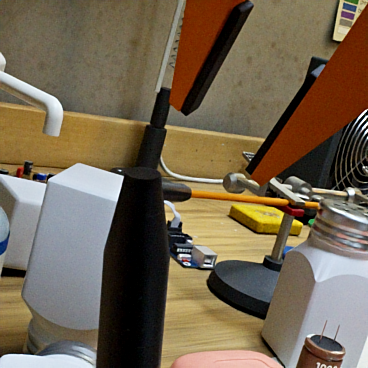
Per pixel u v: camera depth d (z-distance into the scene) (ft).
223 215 2.411
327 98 0.467
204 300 1.658
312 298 1.380
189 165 2.765
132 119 2.651
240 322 1.592
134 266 0.412
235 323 1.580
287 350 1.424
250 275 1.715
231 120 2.946
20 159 2.326
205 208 2.436
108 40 2.482
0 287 1.440
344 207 1.426
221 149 2.837
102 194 1.070
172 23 2.367
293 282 1.450
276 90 3.042
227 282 1.688
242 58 2.871
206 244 2.062
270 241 2.264
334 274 1.378
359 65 0.439
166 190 1.278
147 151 2.469
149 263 0.414
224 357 1.196
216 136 2.798
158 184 0.409
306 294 1.396
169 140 2.666
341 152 2.703
